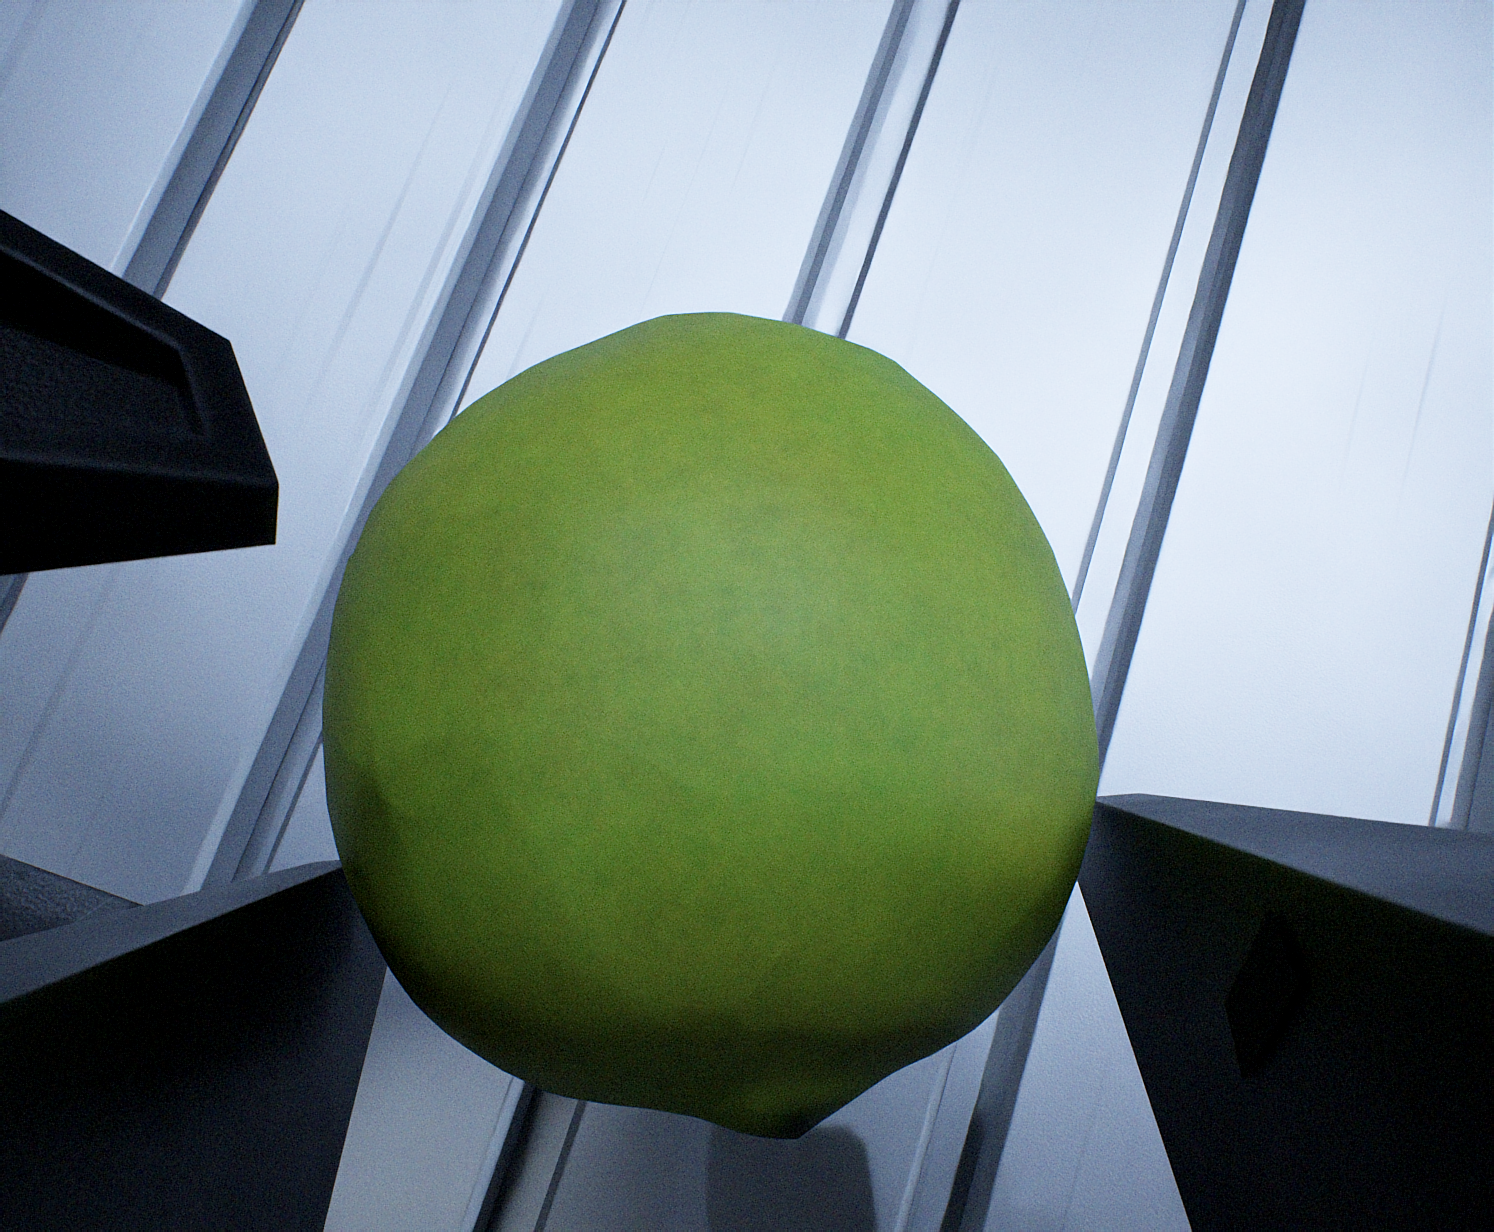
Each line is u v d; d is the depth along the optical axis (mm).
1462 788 201
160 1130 81
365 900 104
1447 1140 58
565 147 227
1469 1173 56
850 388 104
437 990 100
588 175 225
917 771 91
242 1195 92
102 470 64
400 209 225
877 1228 179
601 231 222
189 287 224
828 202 222
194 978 88
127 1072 78
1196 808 106
